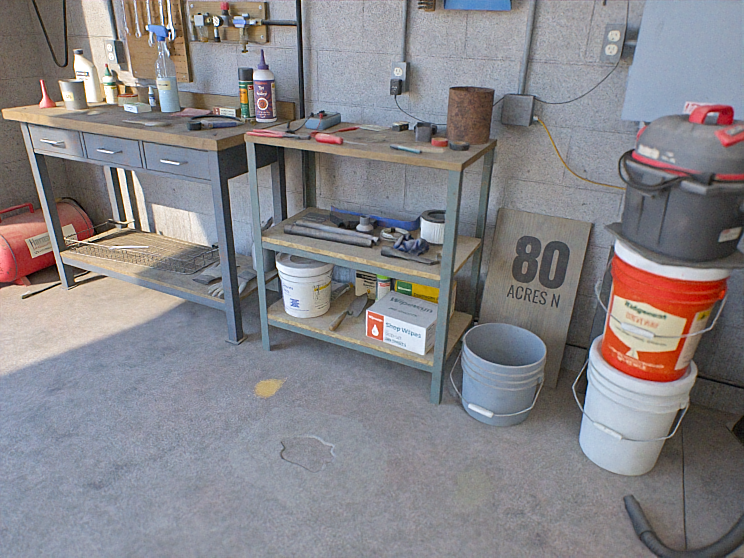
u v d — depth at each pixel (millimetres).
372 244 1979
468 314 2236
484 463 1734
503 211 2058
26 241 2682
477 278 2123
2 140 2790
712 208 1276
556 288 2022
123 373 2120
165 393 2015
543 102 1824
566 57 1777
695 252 1340
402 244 1946
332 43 2118
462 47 1909
